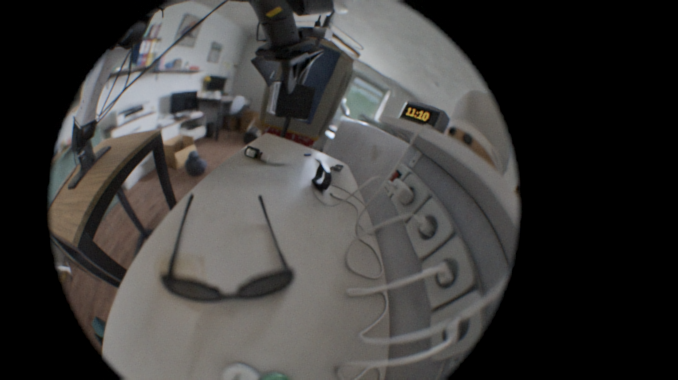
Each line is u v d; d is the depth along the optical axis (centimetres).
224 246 16.5
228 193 23.4
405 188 17.6
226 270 14.5
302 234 22.0
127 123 49.0
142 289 8.0
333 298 15.3
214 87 162.5
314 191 31.4
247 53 162.2
